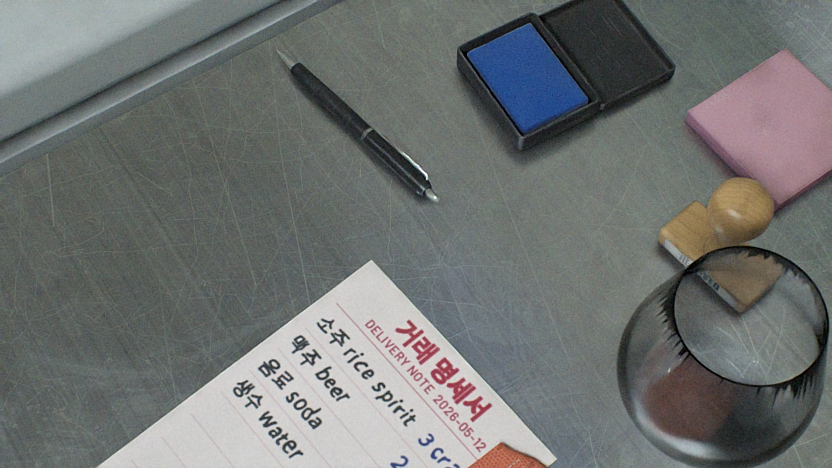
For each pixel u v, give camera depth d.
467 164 0.656
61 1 0.699
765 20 0.701
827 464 0.575
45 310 0.617
